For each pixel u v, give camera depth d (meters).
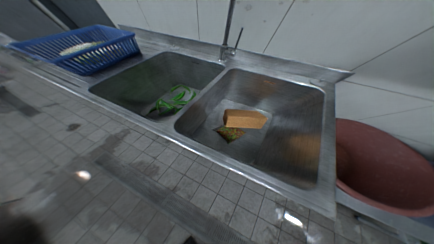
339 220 0.763
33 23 0.882
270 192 0.853
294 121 0.436
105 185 0.866
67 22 0.955
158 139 1.101
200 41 0.497
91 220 0.747
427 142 0.506
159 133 0.281
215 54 0.526
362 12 0.264
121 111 0.323
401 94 0.381
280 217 0.768
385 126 0.523
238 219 0.759
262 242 0.697
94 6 0.702
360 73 0.376
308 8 0.294
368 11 0.260
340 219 0.766
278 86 0.468
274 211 0.787
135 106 0.612
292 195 0.208
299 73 0.436
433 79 0.316
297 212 0.785
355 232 0.729
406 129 0.491
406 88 0.360
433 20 0.236
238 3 0.345
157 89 0.678
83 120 1.223
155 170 0.934
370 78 0.377
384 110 0.456
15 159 0.972
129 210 0.780
